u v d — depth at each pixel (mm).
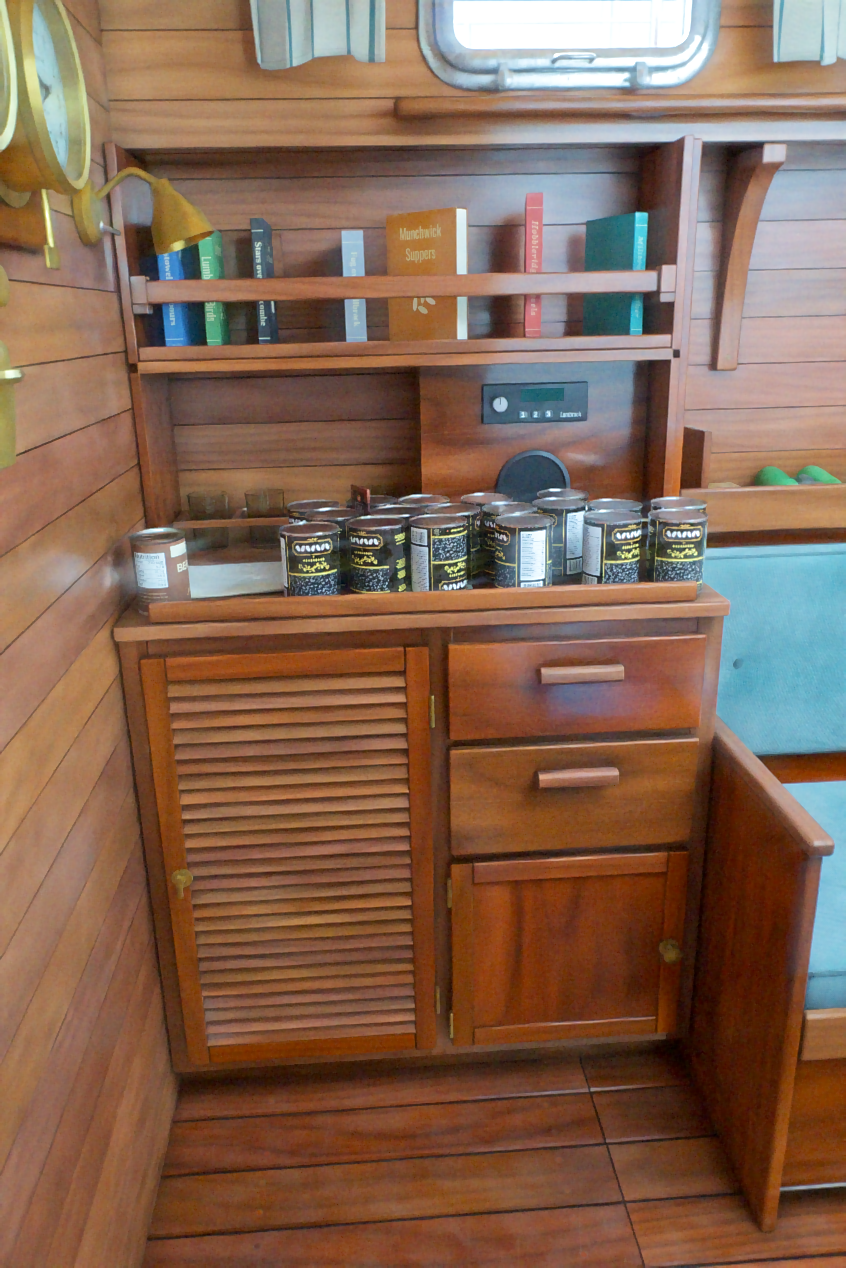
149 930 1489
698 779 1499
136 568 1359
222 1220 1423
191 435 1779
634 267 1549
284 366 1518
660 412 1621
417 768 1437
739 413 1836
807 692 1763
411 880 1500
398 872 1497
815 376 1824
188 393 1755
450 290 1509
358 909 1519
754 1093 1385
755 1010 1368
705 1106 1597
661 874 1532
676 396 1576
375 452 1812
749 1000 1388
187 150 1500
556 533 1494
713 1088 1555
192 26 1431
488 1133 1563
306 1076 1689
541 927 1548
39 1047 988
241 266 1693
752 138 1532
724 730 1479
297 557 1359
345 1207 1439
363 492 1497
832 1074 1322
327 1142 1553
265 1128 1582
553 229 1709
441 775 1466
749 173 1602
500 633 1400
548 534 1383
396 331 1674
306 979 1553
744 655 1725
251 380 1755
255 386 1759
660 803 1485
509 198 1687
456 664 1388
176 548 1354
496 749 1437
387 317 1737
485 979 1573
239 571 1596
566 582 1494
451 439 1680
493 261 1719
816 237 1744
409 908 1523
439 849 1507
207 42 1438
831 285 1773
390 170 1660
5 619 944
